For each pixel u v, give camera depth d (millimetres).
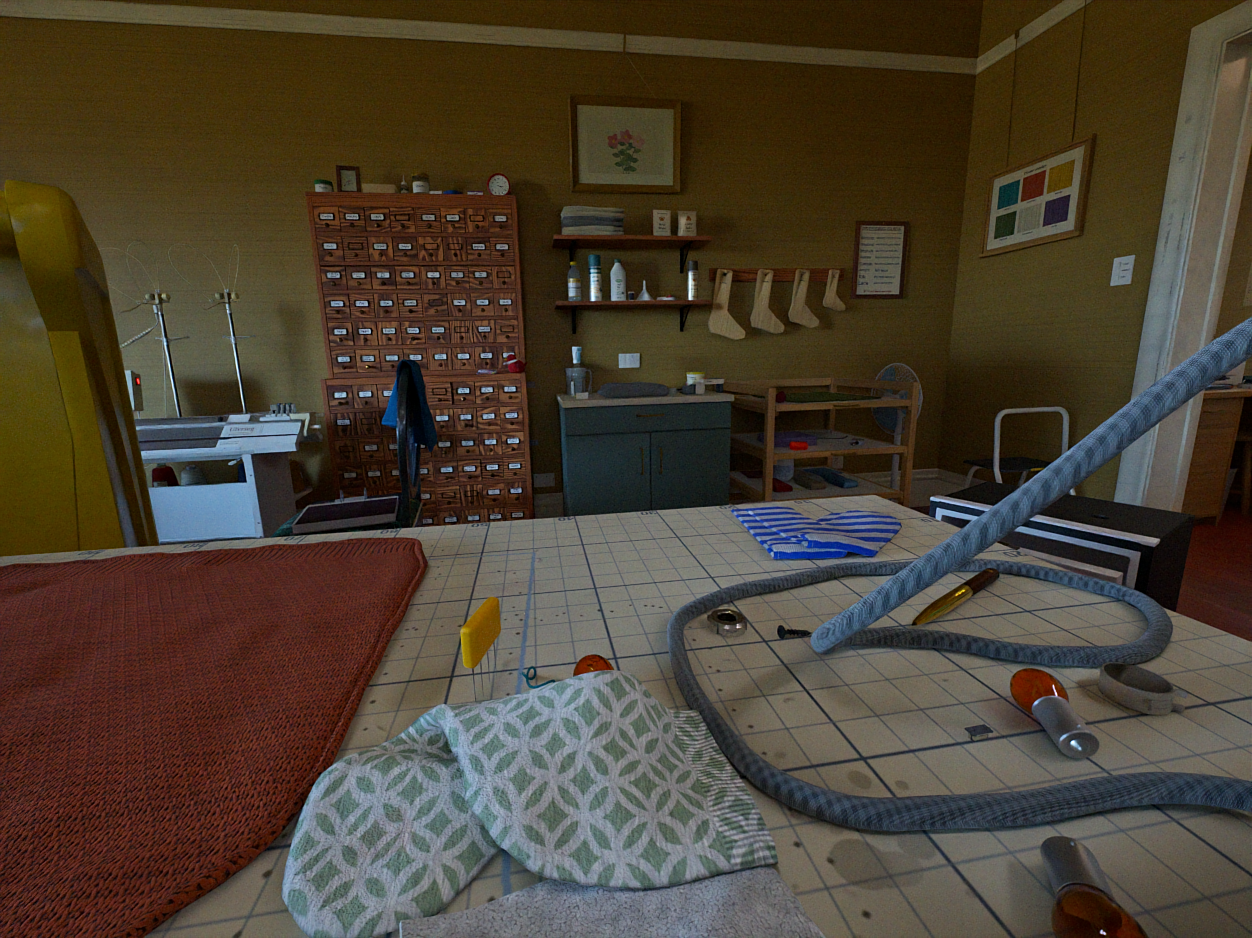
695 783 208
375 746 248
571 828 185
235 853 186
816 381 2908
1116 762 226
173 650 328
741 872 178
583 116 2499
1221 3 1797
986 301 2795
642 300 2533
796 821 202
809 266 2834
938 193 2869
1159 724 248
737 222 2730
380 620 358
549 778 197
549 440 2791
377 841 188
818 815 200
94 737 252
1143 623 338
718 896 166
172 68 2234
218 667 307
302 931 167
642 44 2487
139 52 2206
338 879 175
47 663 315
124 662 313
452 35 2364
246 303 2447
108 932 162
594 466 2353
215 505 2284
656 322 2762
